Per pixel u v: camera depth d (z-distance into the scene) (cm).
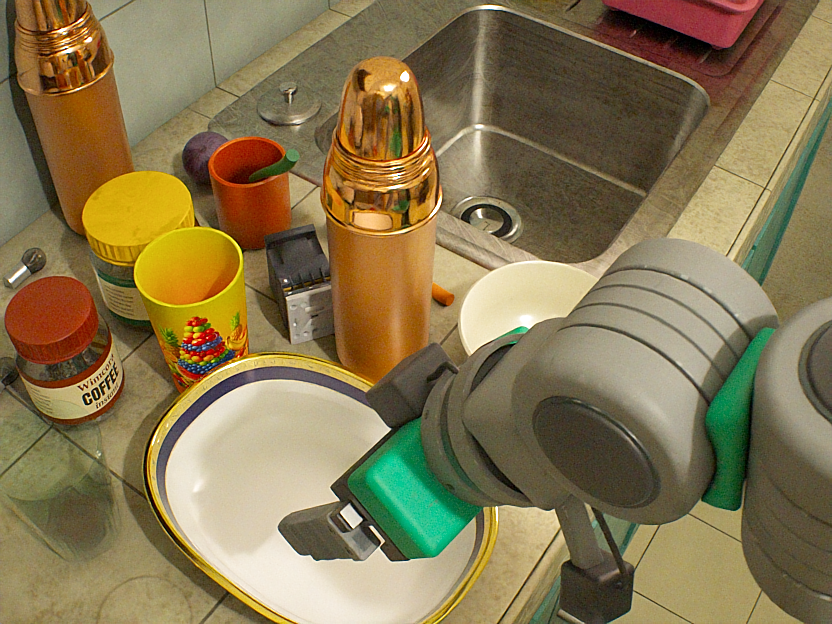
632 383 25.9
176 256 68.9
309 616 59.2
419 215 61.2
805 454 22.2
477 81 121.4
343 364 74.4
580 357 26.9
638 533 164.9
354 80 55.7
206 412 67.0
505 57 118.4
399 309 67.3
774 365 24.3
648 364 26.3
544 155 122.8
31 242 84.0
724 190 92.2
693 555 162.0
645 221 88.1
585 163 121.2
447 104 119.4
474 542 60.7
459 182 118.4
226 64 100.8
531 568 64.1
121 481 67.4
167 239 67.4
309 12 109.6
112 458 68.7
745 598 156.3
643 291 28.3
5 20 72.0
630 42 111.0
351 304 67.5
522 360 34.7
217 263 69.8
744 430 25.6
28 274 80.0
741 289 28.4
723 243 86.9
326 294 73.7
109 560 63.1
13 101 77.0
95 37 70.9
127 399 72.5
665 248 29.7
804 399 23.2
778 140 98.5
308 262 75.6
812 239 161.2
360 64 56.3
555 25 111.6
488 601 62.3
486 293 74.4
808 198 156.4
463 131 125.3
